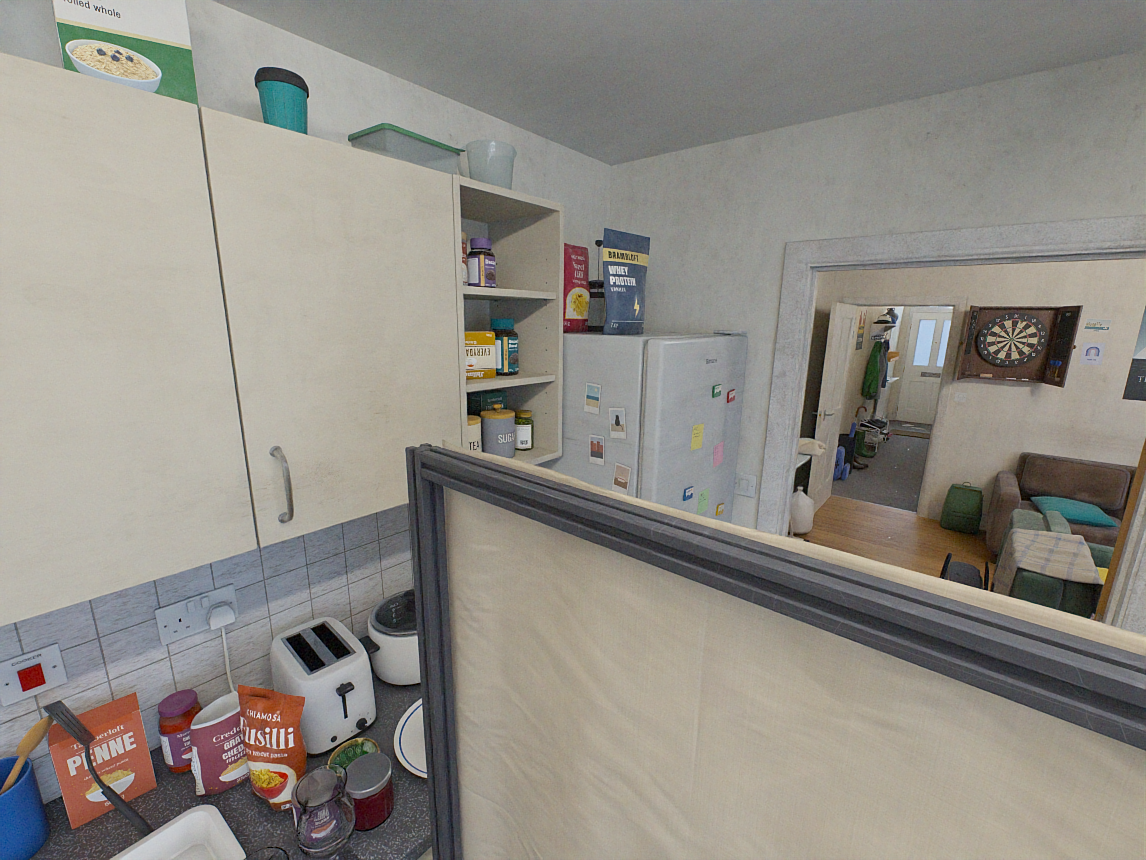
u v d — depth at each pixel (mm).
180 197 722
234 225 779
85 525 697
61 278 641
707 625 384
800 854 372
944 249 1334
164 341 734
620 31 1046
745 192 1657
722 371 1552
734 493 1859
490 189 1149
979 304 4261
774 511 1760
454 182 1073
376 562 1421
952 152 1301
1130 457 3822
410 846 877
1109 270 3734
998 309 4173
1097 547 2814
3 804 801
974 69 1171
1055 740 261
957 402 4471
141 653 1023
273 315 841
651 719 436
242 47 1004
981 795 288
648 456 1325
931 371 9040
